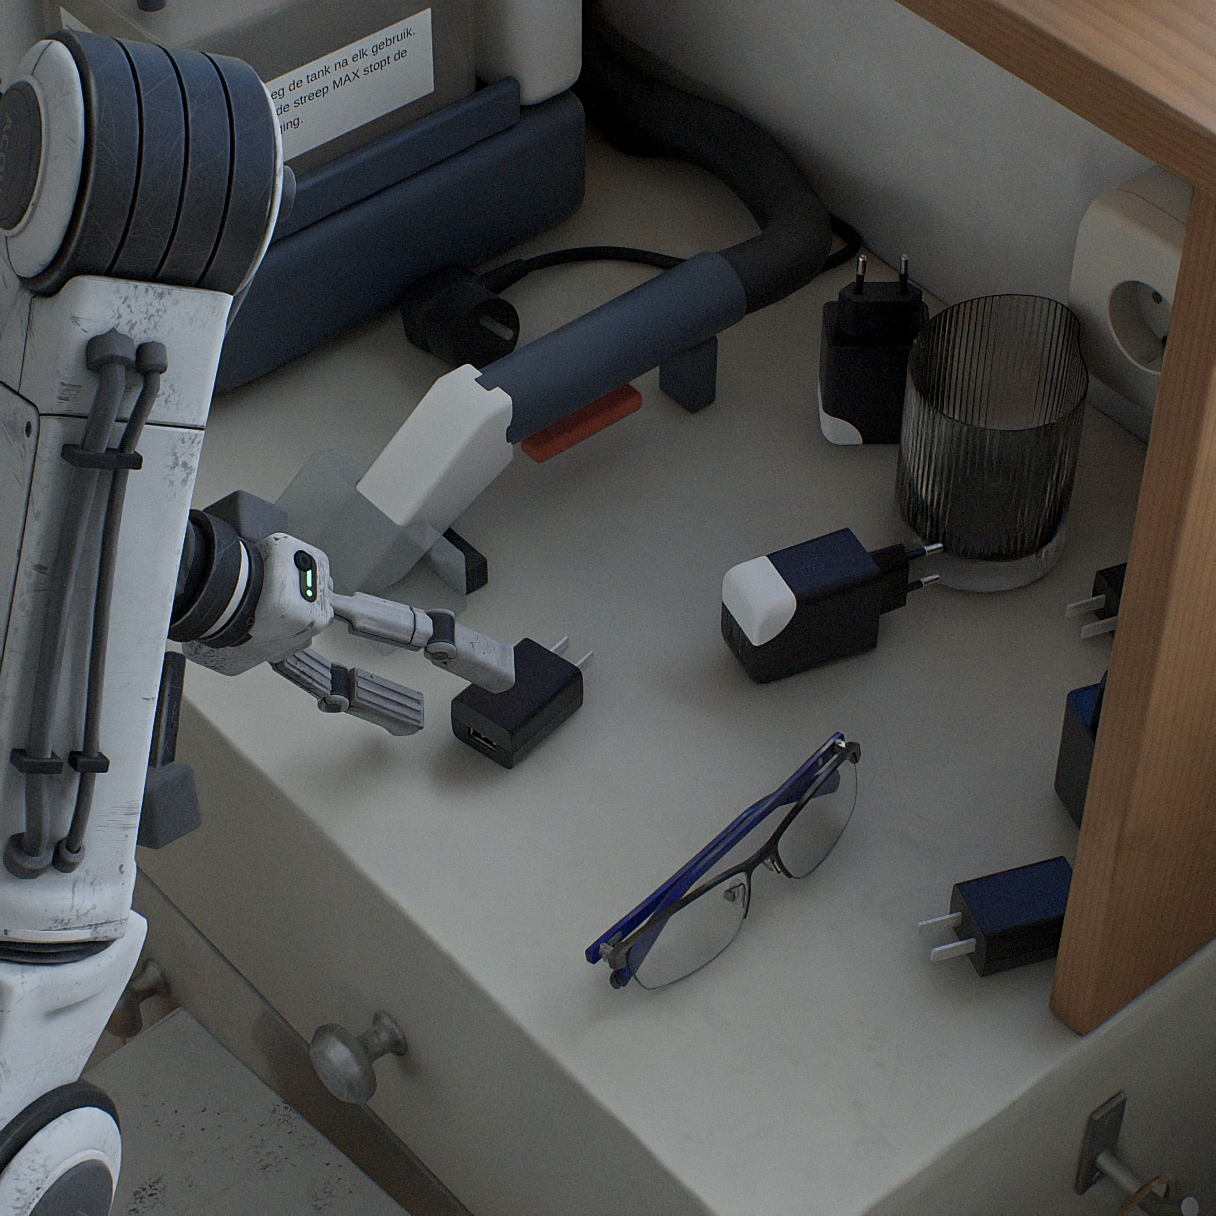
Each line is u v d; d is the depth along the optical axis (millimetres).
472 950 1115
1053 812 1164
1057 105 1259
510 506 1282
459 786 1171
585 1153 1107
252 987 1316
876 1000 1100
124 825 831
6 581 807
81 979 838
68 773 818
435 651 1117
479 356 1328
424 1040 1181
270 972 1284
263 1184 1222
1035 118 1274
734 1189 1042
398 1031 1195
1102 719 987
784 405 1329
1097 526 1276
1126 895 1040
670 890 1107
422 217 1331
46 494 794
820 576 1191
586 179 1442
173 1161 1229
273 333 1309
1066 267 1303
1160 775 1003
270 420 1320
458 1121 1193
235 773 1195
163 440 805
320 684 1141
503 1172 1180
